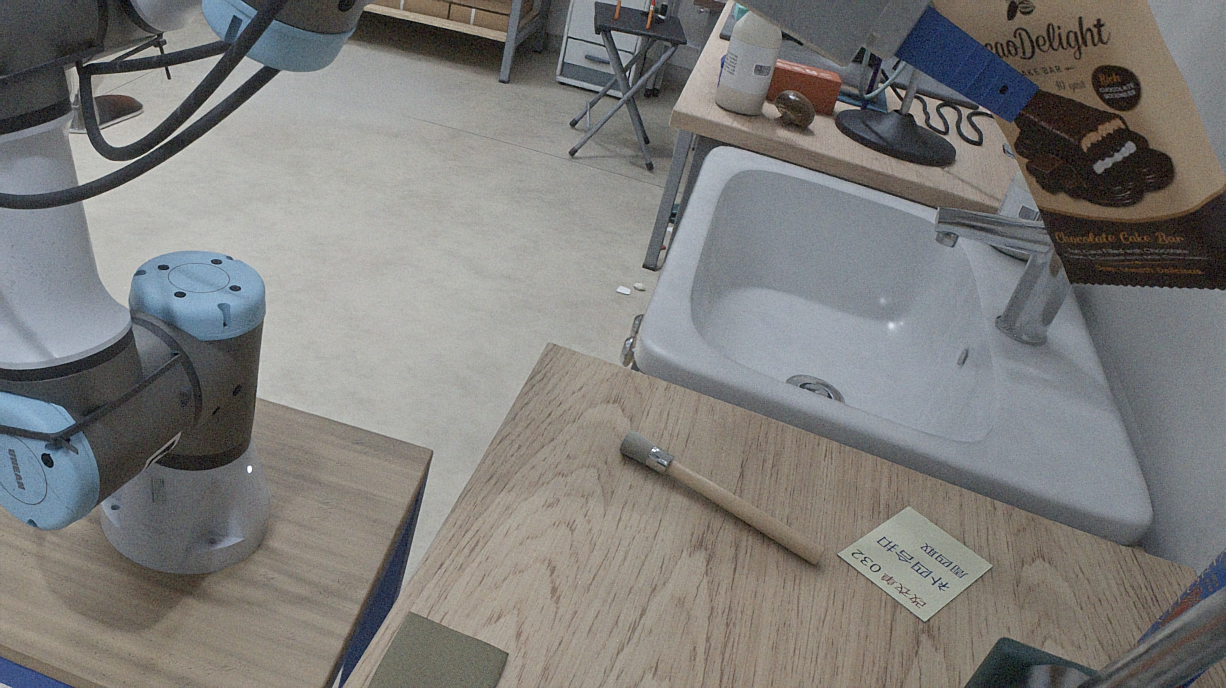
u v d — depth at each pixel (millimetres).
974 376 887
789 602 589
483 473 683
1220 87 841
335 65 4048
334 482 872
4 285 598
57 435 594
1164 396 764
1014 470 715
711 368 814
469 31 3959
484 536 635
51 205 473
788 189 1188
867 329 1149
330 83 3867
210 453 744
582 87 3984
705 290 1148
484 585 601
